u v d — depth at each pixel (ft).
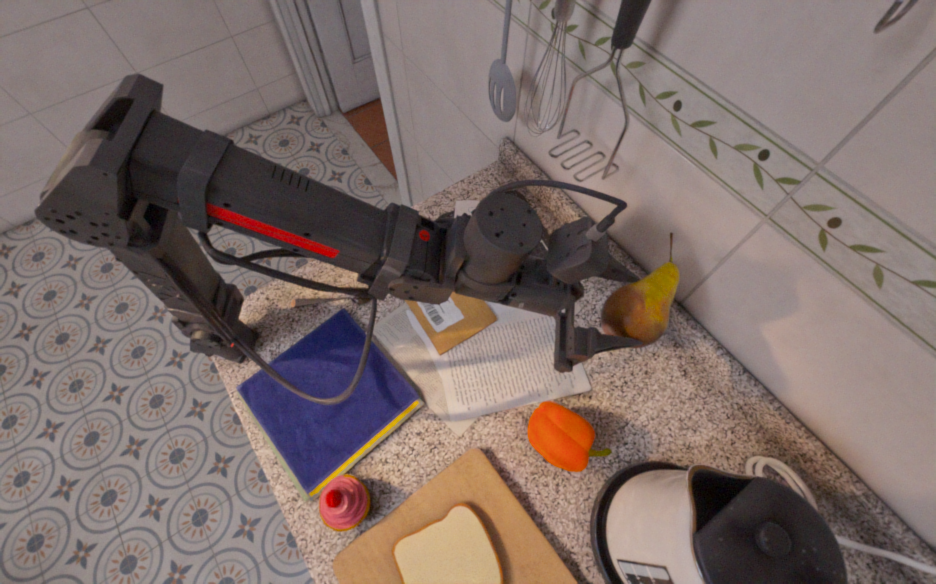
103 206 0.986
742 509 1.189
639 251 2.144
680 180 1.710
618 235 2.216
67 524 4.490
